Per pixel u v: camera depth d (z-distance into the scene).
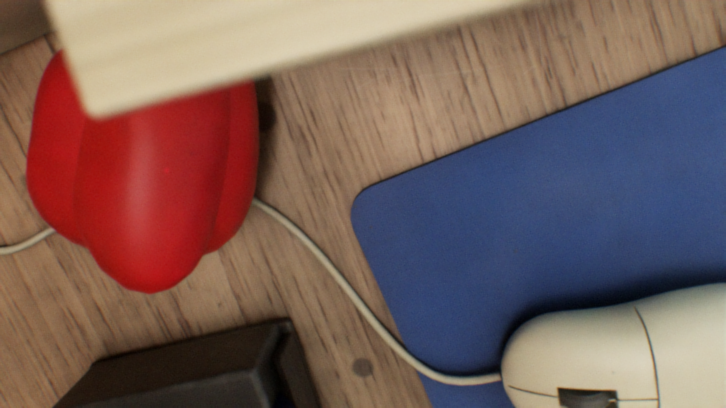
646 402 0.226
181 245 0.197
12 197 0.273
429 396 0.275
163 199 0.189
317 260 0.267
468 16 0.065
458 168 0.245
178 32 0.068
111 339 0.288
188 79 0.069
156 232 0.191
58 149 0.194
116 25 0.069
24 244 0.275
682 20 0.226
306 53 0.068
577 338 0.231
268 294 0.273
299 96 0.248
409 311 0.264
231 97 0.208
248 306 0.276
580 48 0.232
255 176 0.227
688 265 0.247
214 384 0.235
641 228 0.244
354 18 0.066
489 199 0.247
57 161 0.194
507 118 0.242
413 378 0.277
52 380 0.298
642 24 0.228
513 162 0.242
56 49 0.253
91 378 0.267
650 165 0.237
